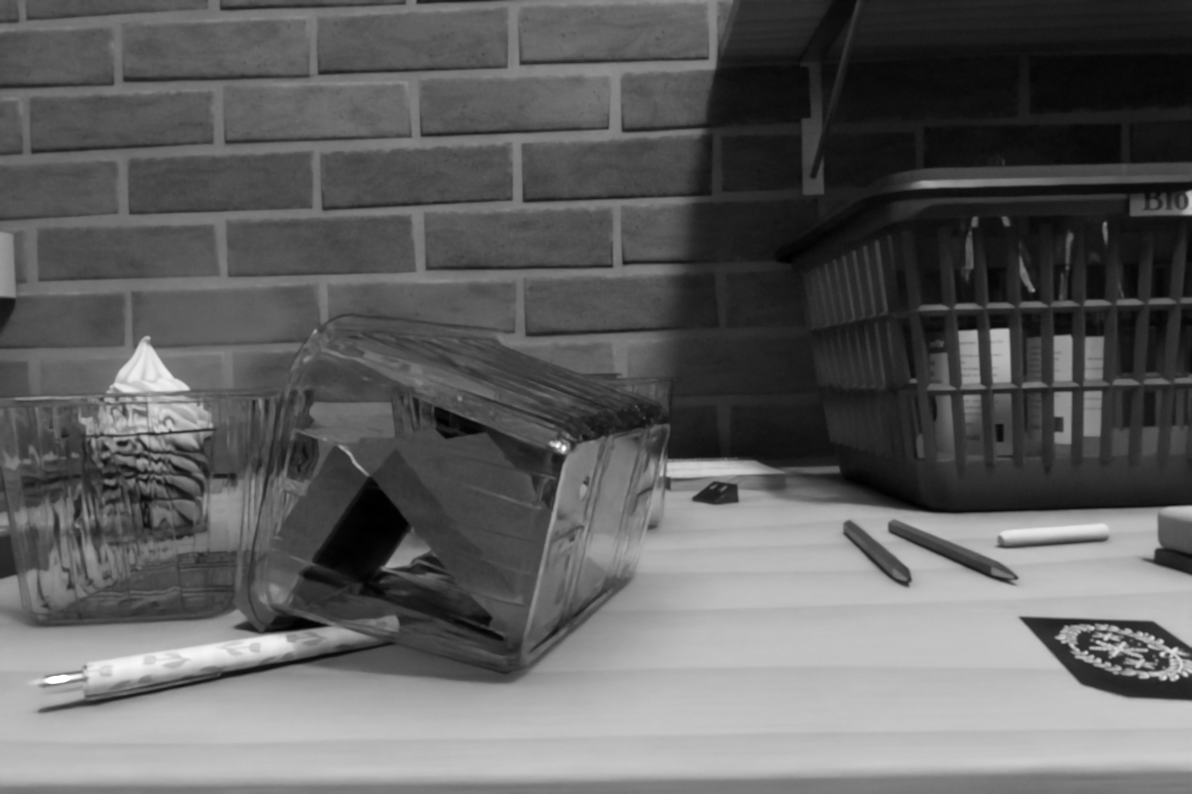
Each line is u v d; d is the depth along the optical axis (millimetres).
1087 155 916
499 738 247
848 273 669
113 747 248
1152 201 552
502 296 939
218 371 953
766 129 927
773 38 862
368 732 254
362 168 939
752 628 347
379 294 943
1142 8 809
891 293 593
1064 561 447
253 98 940
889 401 630
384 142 940
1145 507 603
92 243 952
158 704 281
